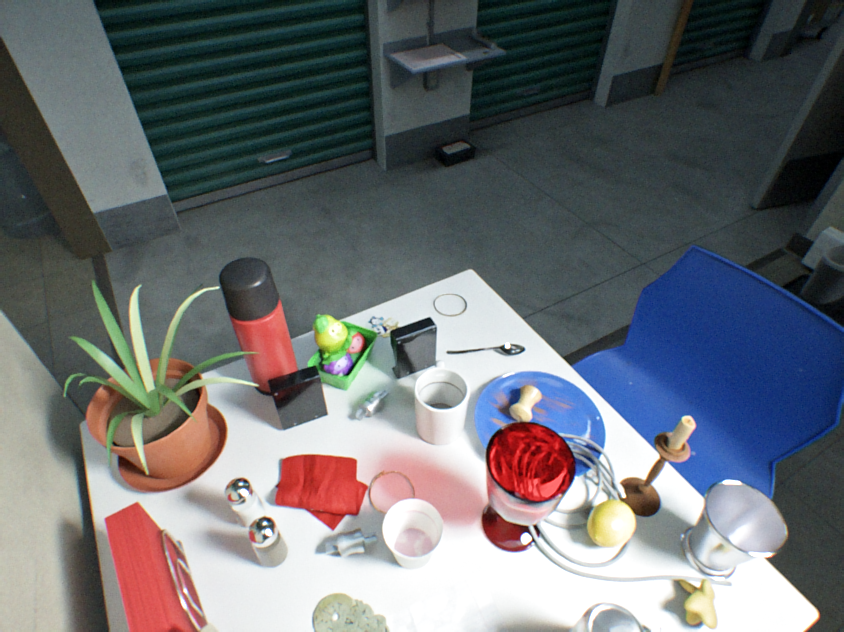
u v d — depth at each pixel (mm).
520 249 2325
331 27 2343
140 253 2303
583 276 2196
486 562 672
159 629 507
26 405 704
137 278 2185
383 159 2770
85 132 1980
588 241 2367
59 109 1894
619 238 2383
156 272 2212
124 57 2024
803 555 1393
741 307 1022
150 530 592
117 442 682
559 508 716
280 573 662
